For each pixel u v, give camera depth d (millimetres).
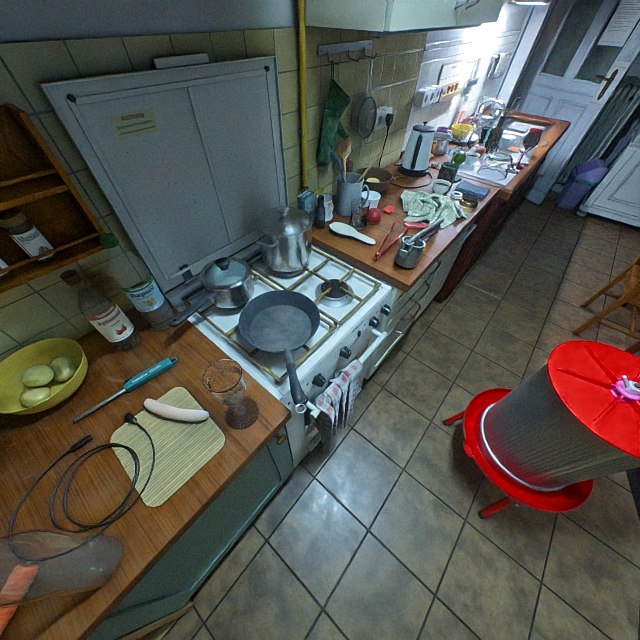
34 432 625
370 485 1367
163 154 706
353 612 1083
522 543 1231
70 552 492
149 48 603
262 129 883
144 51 600
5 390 651
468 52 1727
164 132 684
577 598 1120
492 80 2293
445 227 1222
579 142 2782
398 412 1612
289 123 980
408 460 1446
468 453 1164
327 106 1024
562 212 3196
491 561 1189
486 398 1334
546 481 993
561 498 1073
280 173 1028
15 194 521
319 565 1171
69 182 554
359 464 1428
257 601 1098
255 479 895
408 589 1128
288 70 876
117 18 551
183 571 808
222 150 817
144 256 797
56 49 508
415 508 1309
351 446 1485
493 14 1083
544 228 2962
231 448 610
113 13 544
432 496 1341
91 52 543
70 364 701
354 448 1478
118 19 553
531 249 2704
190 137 734
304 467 1416
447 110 1922
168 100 658
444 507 1313
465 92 2000
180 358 758
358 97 1180
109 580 470
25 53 485
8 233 575
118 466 583
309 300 852
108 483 562
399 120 1519
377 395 1680
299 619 1069
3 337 665
